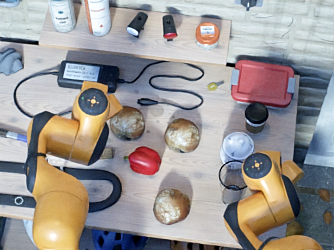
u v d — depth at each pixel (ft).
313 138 10.256
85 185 7.777
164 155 7.910
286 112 8.106
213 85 8.231
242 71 8.111
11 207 7.681
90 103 6.346
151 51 7.606
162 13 7.795
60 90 8.241
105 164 7.873
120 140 7.986
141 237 9.073
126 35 7.688
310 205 10.680
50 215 5.534
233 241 7.514
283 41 7.968
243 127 8.036
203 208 7.663
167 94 8.208
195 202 7.691
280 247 5.860
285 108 8.126
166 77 8.296
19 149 7.951
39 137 6.275
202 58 7.567
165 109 8.133
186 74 8.309
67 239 5.513
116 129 7.884
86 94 6.364
